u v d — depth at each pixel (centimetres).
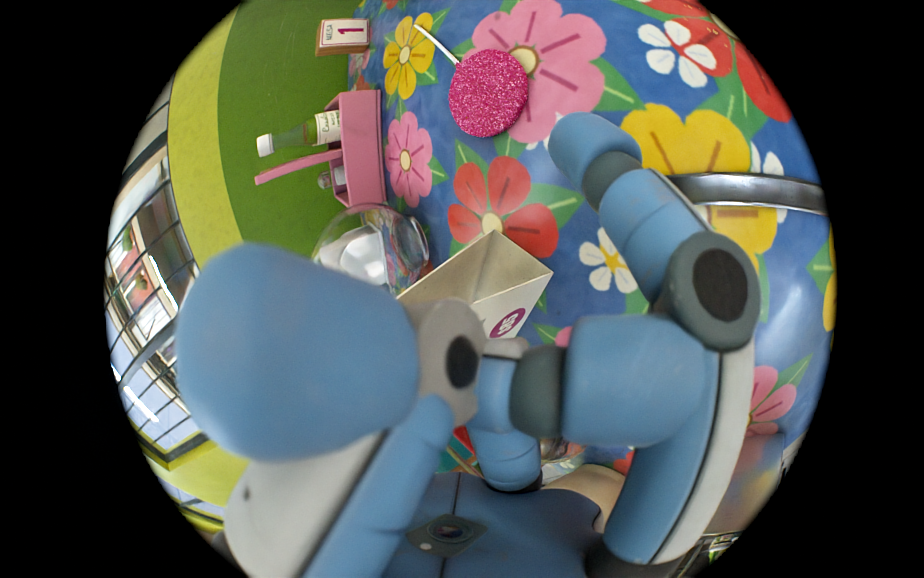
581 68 7.7
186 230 19.1
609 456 19.0
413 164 23.7
